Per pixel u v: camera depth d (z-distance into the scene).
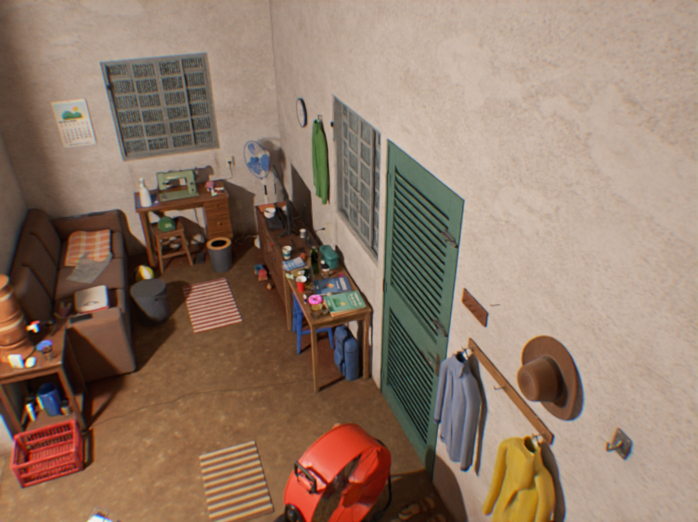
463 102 2.434
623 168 1.657
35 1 4.747
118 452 3.944
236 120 5.879
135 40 5.169
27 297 4.249
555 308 2.099
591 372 1.971
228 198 6.297
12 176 5.246
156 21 5.149
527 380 2.182
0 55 4.856
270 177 6.344
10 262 4.656
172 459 3.890
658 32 1.452
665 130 1.492
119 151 5.626
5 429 3.808
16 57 4.906
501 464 2.577
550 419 2.267
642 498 1.842
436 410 3.172
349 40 3.589
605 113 1.681
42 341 3.897
